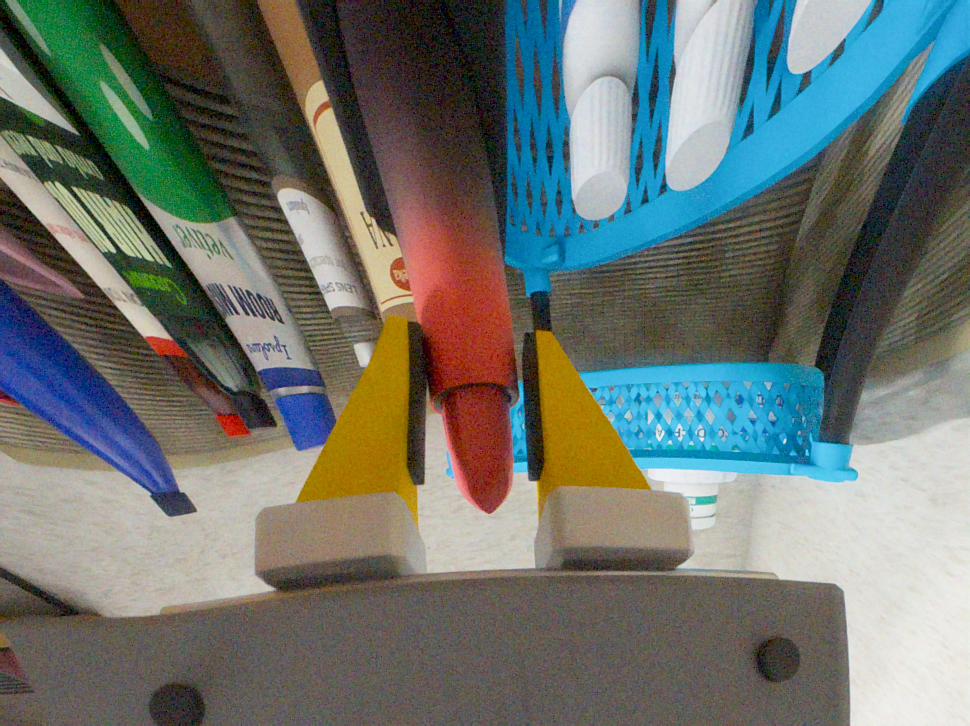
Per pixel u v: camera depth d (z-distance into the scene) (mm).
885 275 143
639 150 290
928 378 228
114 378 356
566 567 56
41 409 301
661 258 321
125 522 445
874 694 360
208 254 244
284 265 311
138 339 339
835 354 255
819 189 303
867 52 210
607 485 54
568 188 253
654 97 274
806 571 443
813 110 219
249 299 255
